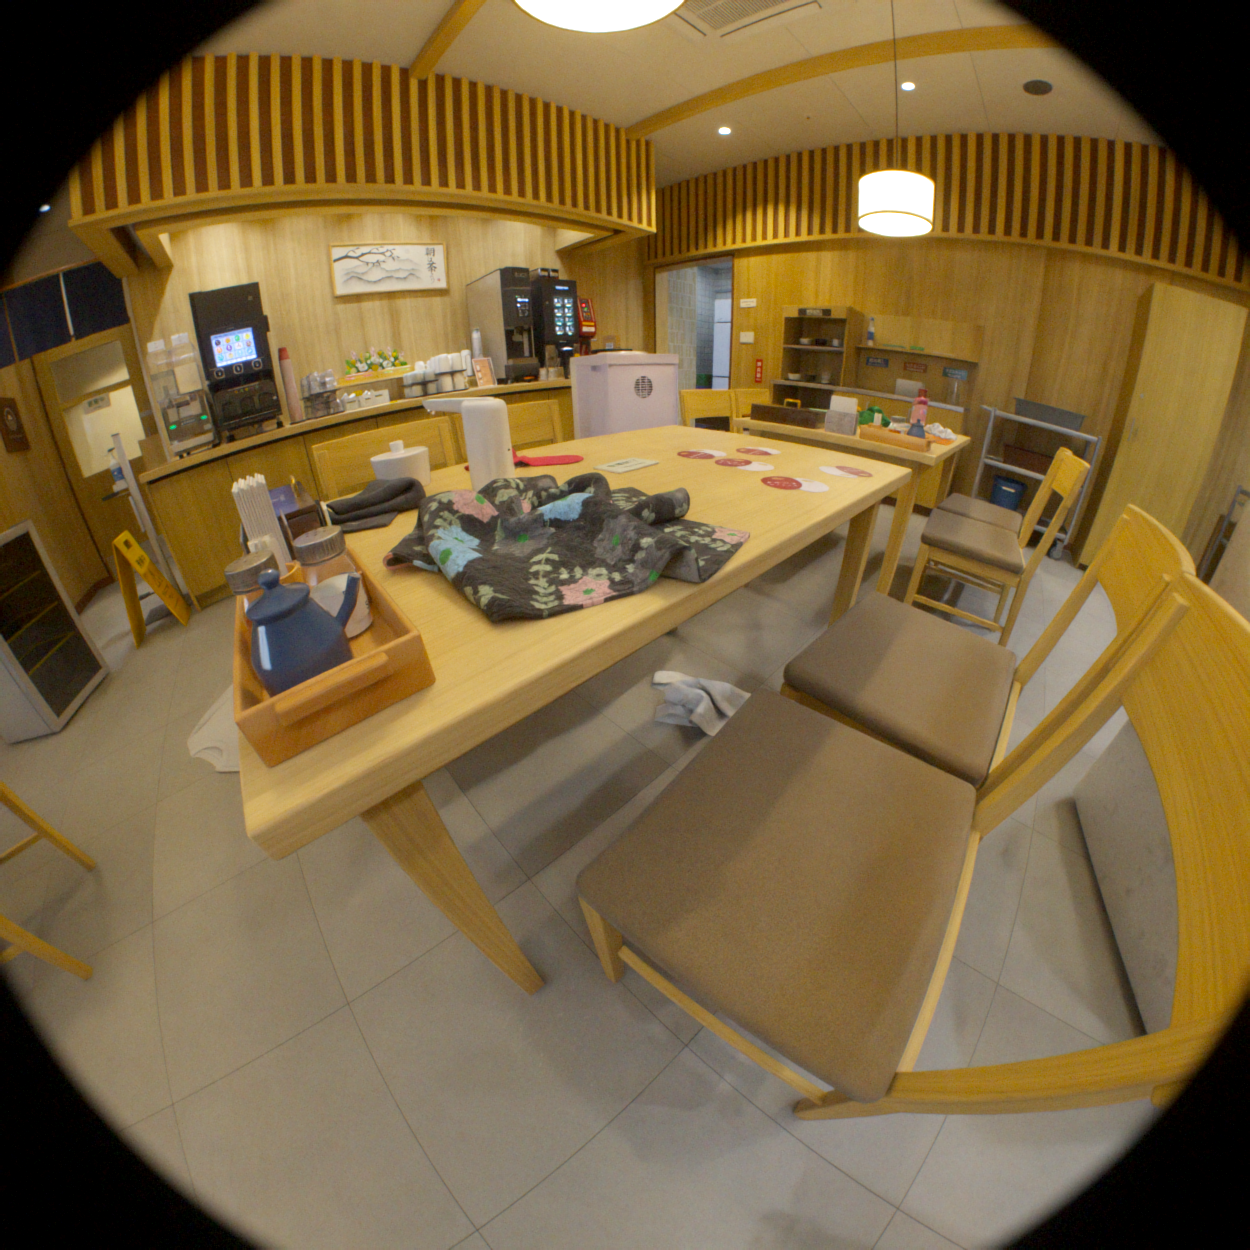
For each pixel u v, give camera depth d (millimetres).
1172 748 201
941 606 1371
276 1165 293
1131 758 622
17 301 823
